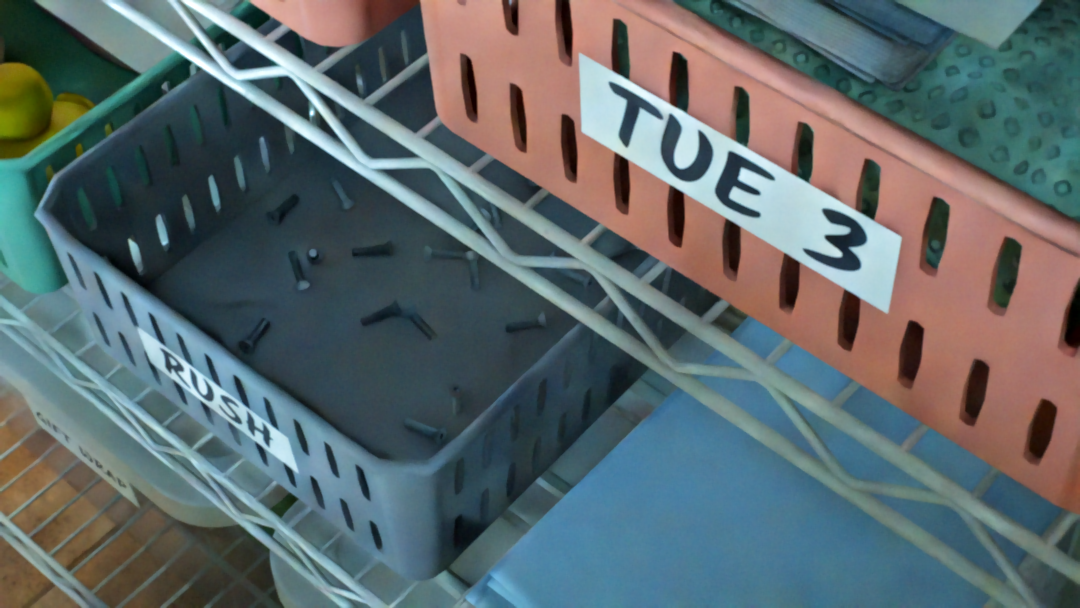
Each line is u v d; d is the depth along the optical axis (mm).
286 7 624
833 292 512
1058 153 513
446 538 886
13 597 1476
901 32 509
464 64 571
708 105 494
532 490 1092
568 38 626
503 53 547
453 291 1023
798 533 893
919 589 873
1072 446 484
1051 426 522
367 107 611
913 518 898
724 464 919
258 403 876
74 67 1140
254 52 1007
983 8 501
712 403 571
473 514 898
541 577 876
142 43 1090
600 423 1123
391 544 884
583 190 568
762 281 533
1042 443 518
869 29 526
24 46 1152
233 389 888
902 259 481
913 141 447
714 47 472
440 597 1045
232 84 664
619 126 526
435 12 559
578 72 527
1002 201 436
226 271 1033
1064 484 498
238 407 891
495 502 914
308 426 838
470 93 609
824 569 880
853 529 894
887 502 904
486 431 848
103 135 982
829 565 881
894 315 500
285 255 1041
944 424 518
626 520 898
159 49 1086
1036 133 518
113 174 1008
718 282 550
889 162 458
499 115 573
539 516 1080
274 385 850
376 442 958
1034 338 465
